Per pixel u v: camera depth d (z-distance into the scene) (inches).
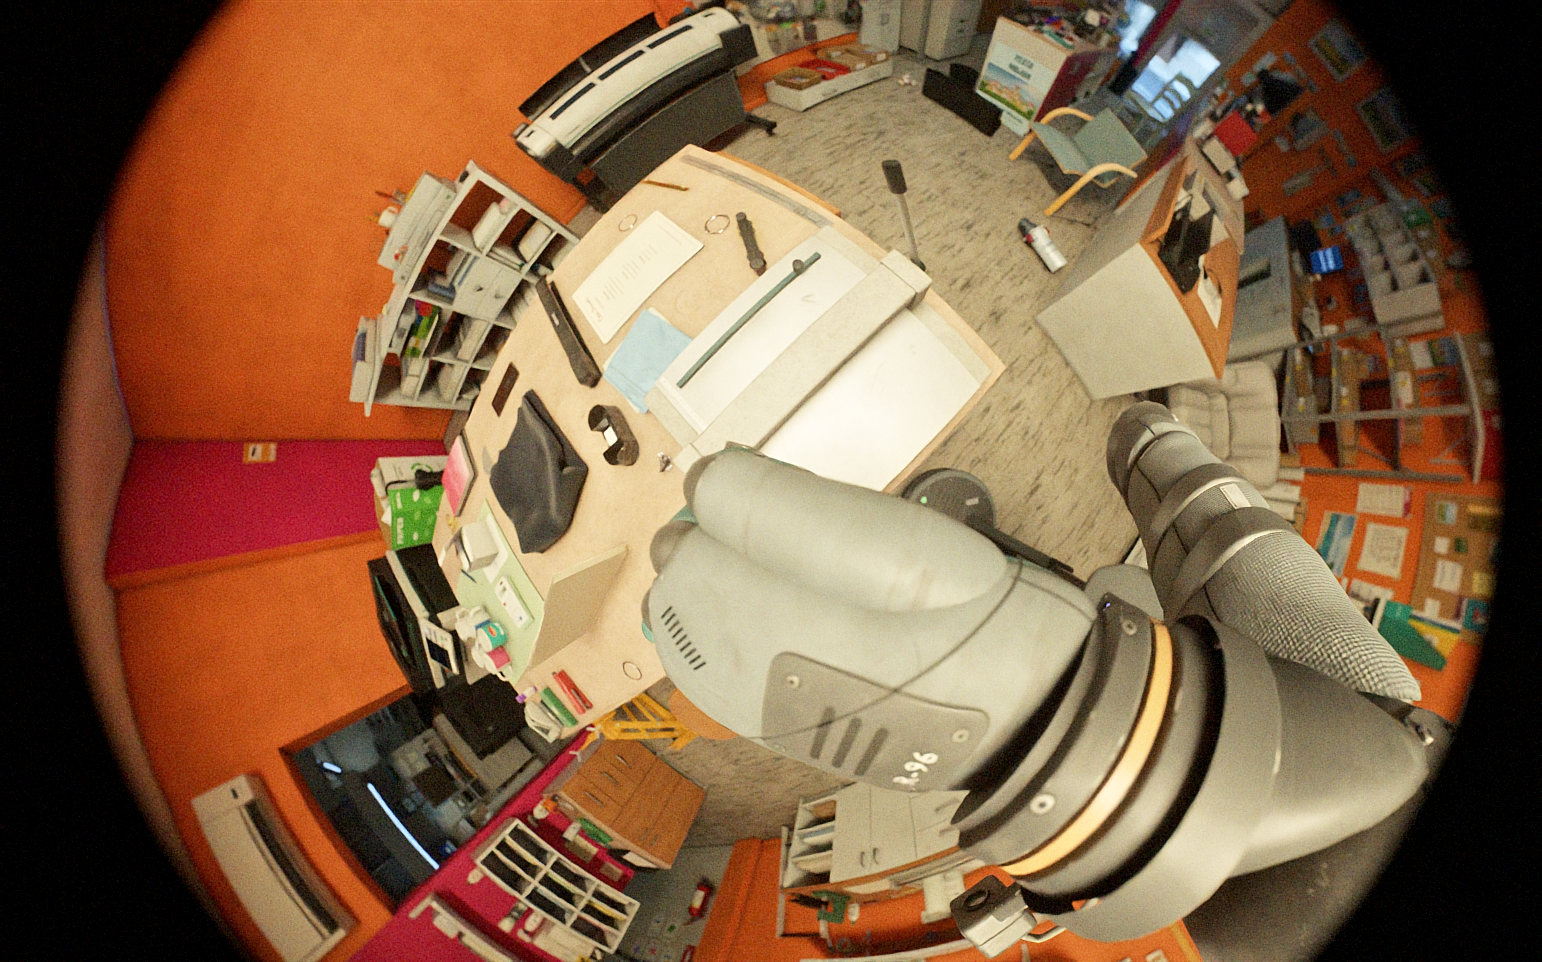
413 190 17.16
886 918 20.60
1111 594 10.41
